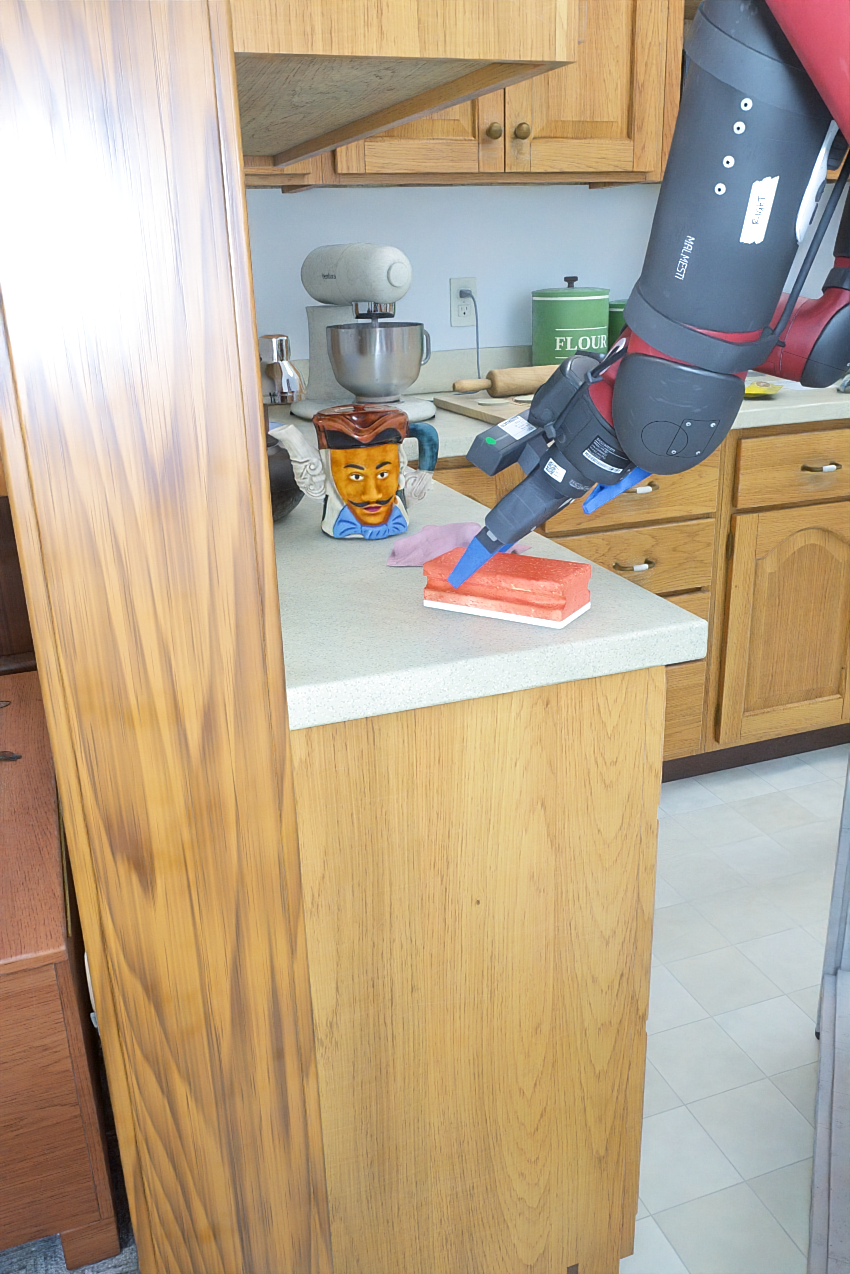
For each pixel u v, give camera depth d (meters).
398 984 1.008
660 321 0.658
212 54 0.554
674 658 0.978
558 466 0.915
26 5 0.519
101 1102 1.502
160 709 0.659
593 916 1.066
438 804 0.958
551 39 0.777
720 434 0.723
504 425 0.934
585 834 1.029
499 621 0.995
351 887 0.955
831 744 2.732
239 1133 0.786
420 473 1.332
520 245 2.576
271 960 0.747
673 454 0.730
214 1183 0.793
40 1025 1.249
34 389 0.575
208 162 0.569
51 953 1.211
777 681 2.476
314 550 1.253
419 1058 1.047
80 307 0.570
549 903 1.041
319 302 2.455
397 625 0.993
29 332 0.566
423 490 1.340
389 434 1.261
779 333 0.679
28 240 0.552
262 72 0.889
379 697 0.885
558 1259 1.217
